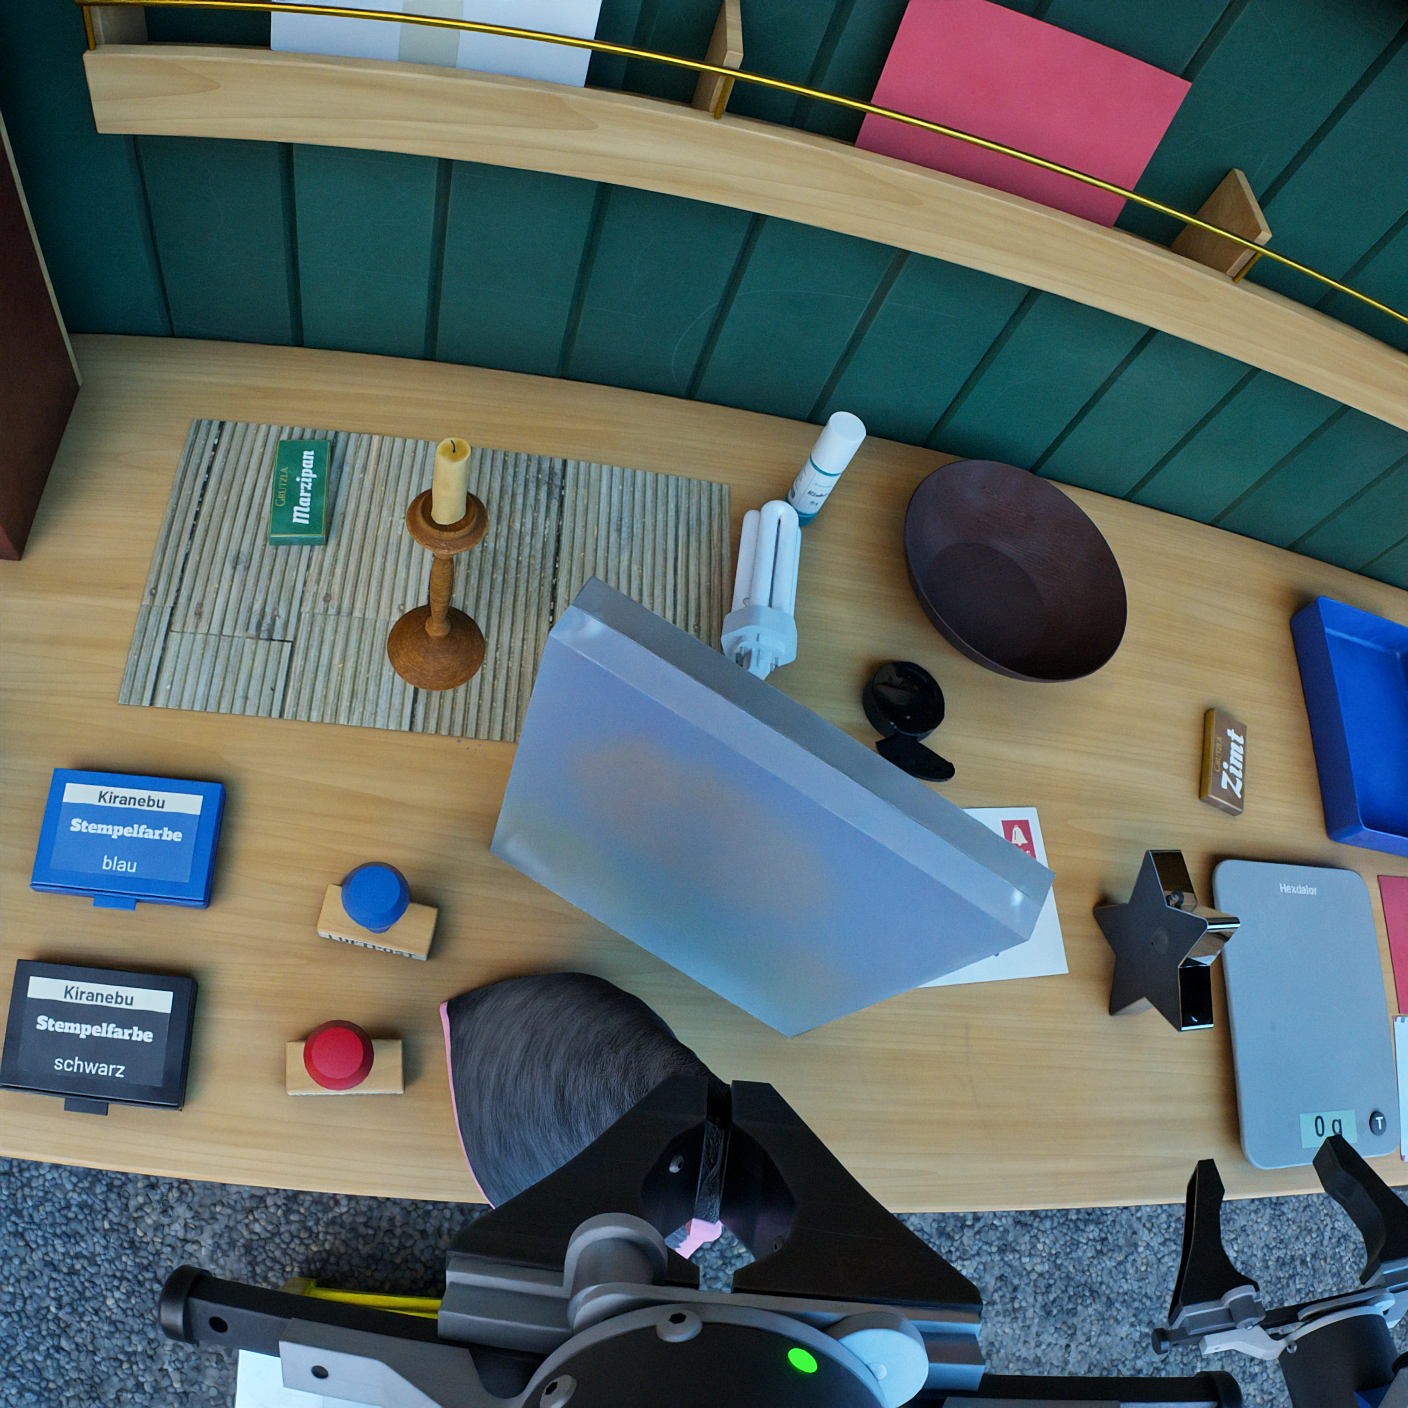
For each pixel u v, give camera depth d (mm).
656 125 441
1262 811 731
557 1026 388
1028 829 677
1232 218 488
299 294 635
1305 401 656
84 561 601
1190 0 392
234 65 401
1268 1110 637
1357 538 800
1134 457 747
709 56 452
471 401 690
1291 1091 645
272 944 560
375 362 685
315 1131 537
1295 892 693
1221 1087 654
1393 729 790
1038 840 677
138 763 573
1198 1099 648
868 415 737
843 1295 162
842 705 676
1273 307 502
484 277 623
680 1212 220
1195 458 738
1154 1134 634
